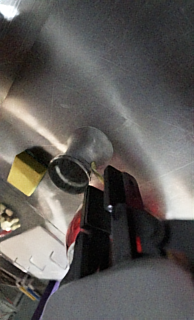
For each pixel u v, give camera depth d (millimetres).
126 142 216
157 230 59
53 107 219
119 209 79
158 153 211
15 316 3783
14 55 171
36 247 531
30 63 194
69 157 160
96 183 277
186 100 167
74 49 171
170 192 240
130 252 58
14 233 541
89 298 54
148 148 211
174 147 199
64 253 483
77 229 251
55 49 177
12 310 3394
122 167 241
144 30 144
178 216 263
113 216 81
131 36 150
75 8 150
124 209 75
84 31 159
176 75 157
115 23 148
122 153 227
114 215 82
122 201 89
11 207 433
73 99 204
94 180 274
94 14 148
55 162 186
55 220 395
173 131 189
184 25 134
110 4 140
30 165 263
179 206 250
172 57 150
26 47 175
